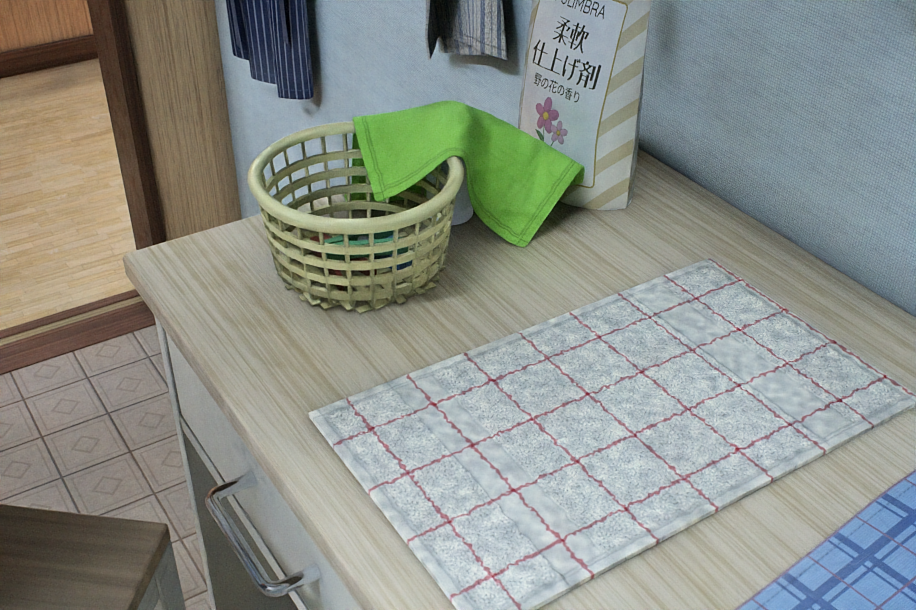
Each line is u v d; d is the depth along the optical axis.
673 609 0.603
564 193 0.954
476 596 0.603
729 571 0.625
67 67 3.211
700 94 0.956
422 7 1.317
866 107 0.810
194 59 1.966
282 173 0.866
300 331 0.803
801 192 0.892
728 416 0.726
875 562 0.631
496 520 0.648
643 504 0.661
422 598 0.607
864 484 0.683
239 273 0.863
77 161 2.749
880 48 0.783
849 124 0.828
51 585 0.718
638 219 0.938
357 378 0.761
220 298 0.836
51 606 0.704
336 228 0.761
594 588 0.614
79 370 2.083
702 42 0.933
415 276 0.860
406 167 0.867
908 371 0.775
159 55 1.926
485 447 0.699
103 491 1.827
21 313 2.228
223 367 0.768
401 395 0.740
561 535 0.640
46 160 2.752
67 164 2.736
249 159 2.043
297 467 0.689
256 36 1.679
